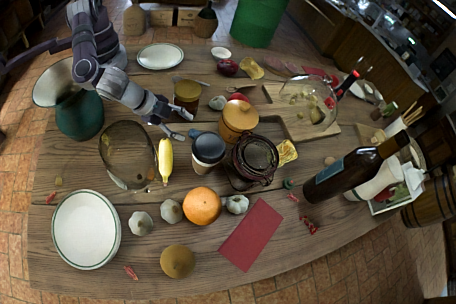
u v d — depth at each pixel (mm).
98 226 301
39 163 325
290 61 780
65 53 1436
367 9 3308
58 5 1763
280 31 2681
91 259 263
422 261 1324
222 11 2562
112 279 276
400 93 1595
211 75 597
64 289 226
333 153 576
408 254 1326
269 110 553
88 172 361
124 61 506
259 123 548
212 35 2083
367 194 421
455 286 1030
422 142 2324
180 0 1819
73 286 238
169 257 274
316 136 557
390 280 1140
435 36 1741
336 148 591
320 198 424
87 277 260
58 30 1600
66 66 301
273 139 534
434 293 1113
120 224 321
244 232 391
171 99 511
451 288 1092
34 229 257
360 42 1998
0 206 667
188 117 405
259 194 445
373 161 284
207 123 503
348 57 2275
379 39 1671
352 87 852
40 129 1029
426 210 1200
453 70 1667
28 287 535
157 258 324
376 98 921
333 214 468
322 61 2556
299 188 480
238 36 2102
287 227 422
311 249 407
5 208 684
